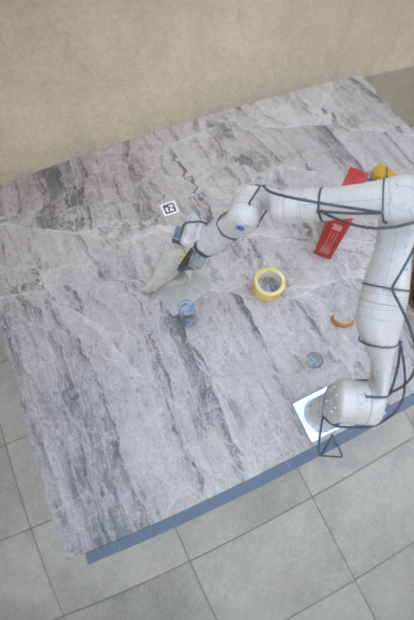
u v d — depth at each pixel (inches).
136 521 36.41
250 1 48.60
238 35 52.90
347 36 61.22
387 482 63.35
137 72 51.39
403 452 65.37
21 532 58.67
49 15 39.13
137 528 36.15
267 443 39.72
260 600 55.87
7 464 62.83
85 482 37.68
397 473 63.95
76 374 42.06
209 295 46.24
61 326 44.22
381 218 25.49
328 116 58.96
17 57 41.66
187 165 54.15
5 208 50.69
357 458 64.92
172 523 36.55
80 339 43.66
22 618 52.99
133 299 45.79
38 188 52.10
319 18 55.65
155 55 50.23
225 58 55.67
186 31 48.93
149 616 54.45
